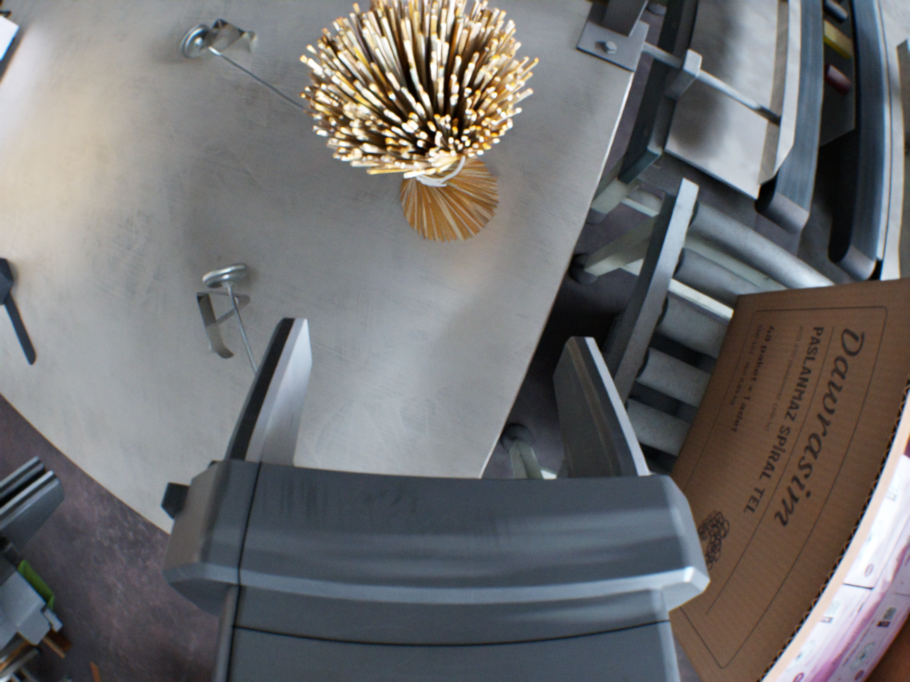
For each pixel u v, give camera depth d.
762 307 0.474
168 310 0.400
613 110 0.363
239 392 0.395
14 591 0.116
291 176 0.387
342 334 0.386
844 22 0.532
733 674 0.258
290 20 0.383
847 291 0.317
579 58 0.364
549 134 0.369
